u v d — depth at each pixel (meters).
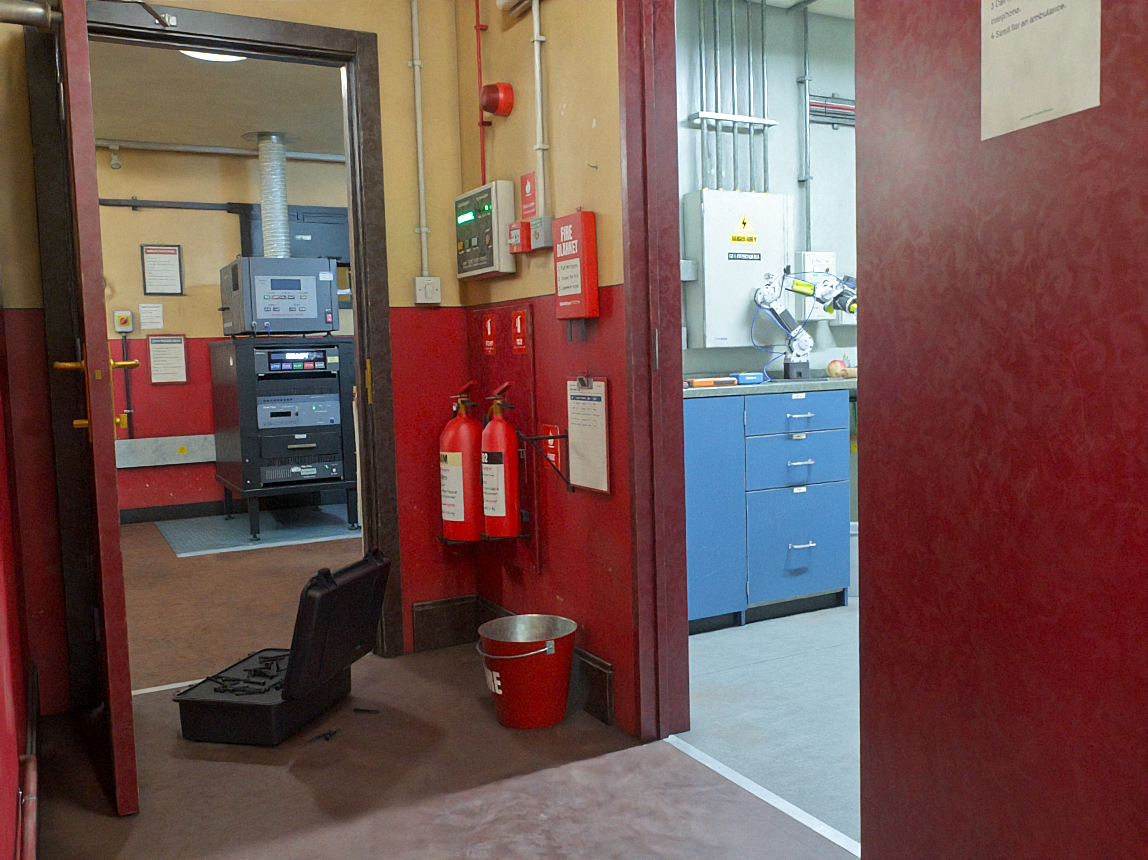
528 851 2.053
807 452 3.745
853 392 4.363
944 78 1.495
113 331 6.354
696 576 3.536
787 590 3.737
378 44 3.293
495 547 3.364
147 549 5.542
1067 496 1.310
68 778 2.484
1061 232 1.297
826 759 2.466
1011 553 1.414
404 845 2.093
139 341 6.428
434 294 3.391
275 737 2.634
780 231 3.959
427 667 3.289
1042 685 1.371
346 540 5.640
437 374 3.454
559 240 2.735
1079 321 1.276
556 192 2.835
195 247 6.556
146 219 6.408
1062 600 1.328
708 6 3.895
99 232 2.165
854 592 4.042
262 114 5.571
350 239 3.420
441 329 3.452
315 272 5.814
